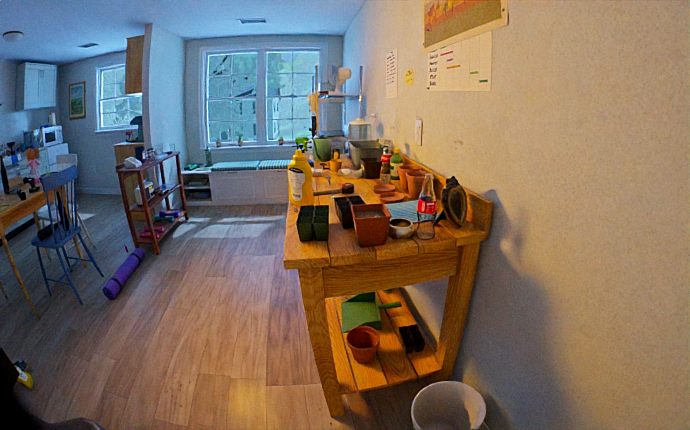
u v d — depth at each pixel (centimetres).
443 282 102.9
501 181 70.8
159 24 201.5
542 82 54.9
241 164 306.1
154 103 217.2
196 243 200.6
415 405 62.9
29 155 78.8
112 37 190.2
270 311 137.5
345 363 86.8
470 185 85.6
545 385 45.1
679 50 23.6
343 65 344.6
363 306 123.2
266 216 276.6
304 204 90.1
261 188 307.2
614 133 38.2
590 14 39.5
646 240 30.6
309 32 324.0
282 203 317.9
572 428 31.3
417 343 96.7
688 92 23.3
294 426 66.6
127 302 105.2
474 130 82.6
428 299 116.6
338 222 79.4
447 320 81.7
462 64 86.4
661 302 24.8
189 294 135.0
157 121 225.5
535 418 43.7
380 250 64.1
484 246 77.8
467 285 77.7
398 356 91.6
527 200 61.0
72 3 87.1
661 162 29.0
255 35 314.4
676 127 26.1
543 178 56.1
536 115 57.6
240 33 295.5
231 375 85.3
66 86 215.7
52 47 131.8
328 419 72.9
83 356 47.6
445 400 71.3
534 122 58.4
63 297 73.4
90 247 141.6
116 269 131.0
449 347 82.1
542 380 46.6
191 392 67.2
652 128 30.5
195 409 59.1
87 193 253.7
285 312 138.8
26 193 65.9
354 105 274.3
